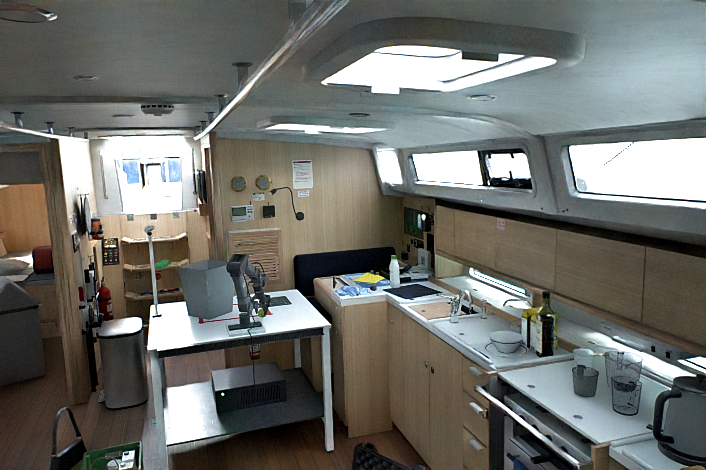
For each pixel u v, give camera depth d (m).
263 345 4.567
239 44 1.035
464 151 2.990
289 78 1.437
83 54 1.102
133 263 5.489
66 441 3.651
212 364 4.862
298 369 4.094
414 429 3.233
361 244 4.699
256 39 0.997
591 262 2.442
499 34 0.886
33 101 1.688
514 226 2.976
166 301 5.475
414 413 3.213
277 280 4.368
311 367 4.221
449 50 1.362
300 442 3.528
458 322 2.934
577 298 2.546
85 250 4.681
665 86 1.340
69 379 4.141
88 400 4.211
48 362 5.052
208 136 4.459
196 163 5.749
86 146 5.218
